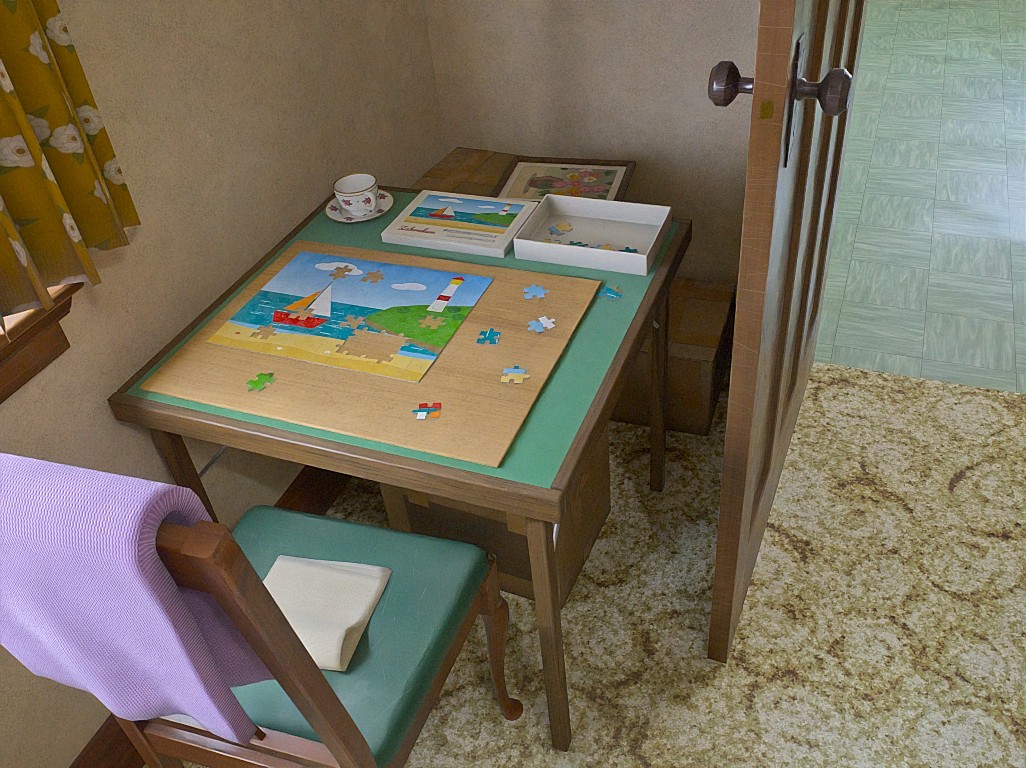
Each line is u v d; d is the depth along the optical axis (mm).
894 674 1695
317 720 988
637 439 2257
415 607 1321
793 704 1666
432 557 1393
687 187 2255
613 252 1549
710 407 2192
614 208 1697
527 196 2067
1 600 881
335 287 1597
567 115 2254
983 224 2900
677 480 2135
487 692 1741
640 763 1604
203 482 1736
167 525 772
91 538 737
